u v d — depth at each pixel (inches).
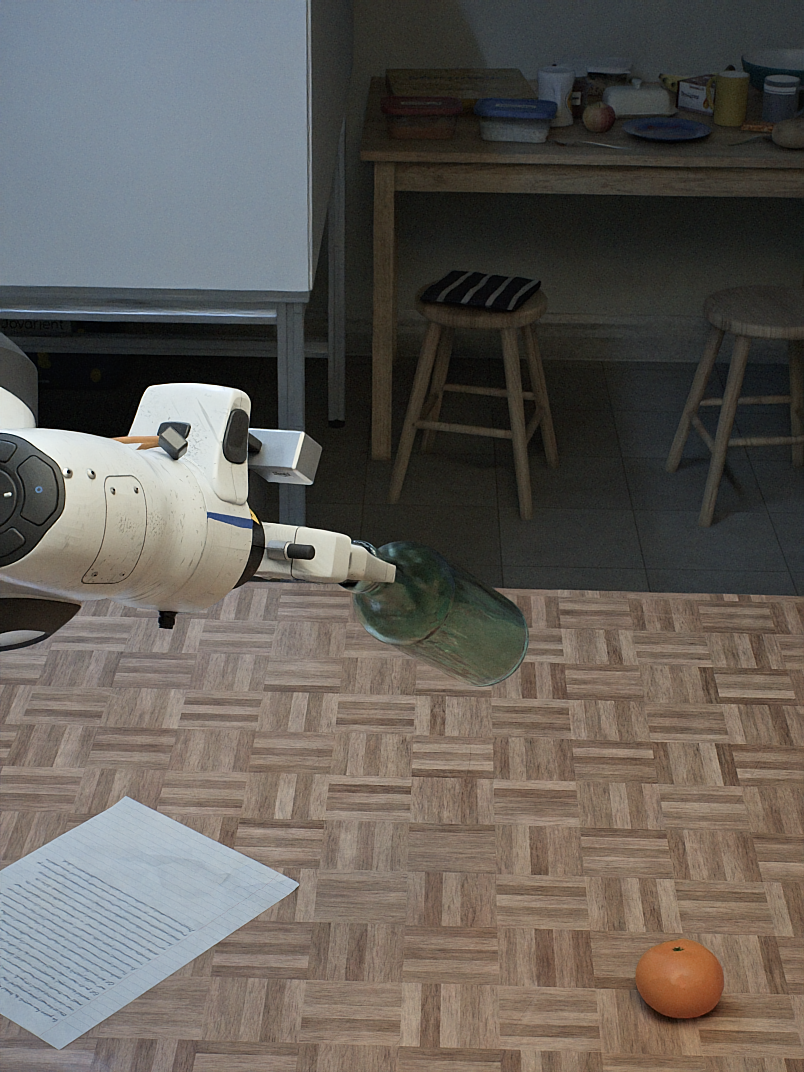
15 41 112.67
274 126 114.49
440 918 66.29
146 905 66.67
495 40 195.32
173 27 112.19
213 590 43.89
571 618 86.06
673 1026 61.45
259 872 68.39
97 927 65.54
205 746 76.01
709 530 170.59
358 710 78.64
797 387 177.89
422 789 73.47
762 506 175.31
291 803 72.49
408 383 201.67
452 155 169.96
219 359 207.21
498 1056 60.06
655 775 74.60
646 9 193.81
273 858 69.31
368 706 78.94
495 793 73.30
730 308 169.32
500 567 163.42
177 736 76.64
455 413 194.38
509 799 72.95
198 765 74.76
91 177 115.93
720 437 169.02
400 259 204.97
